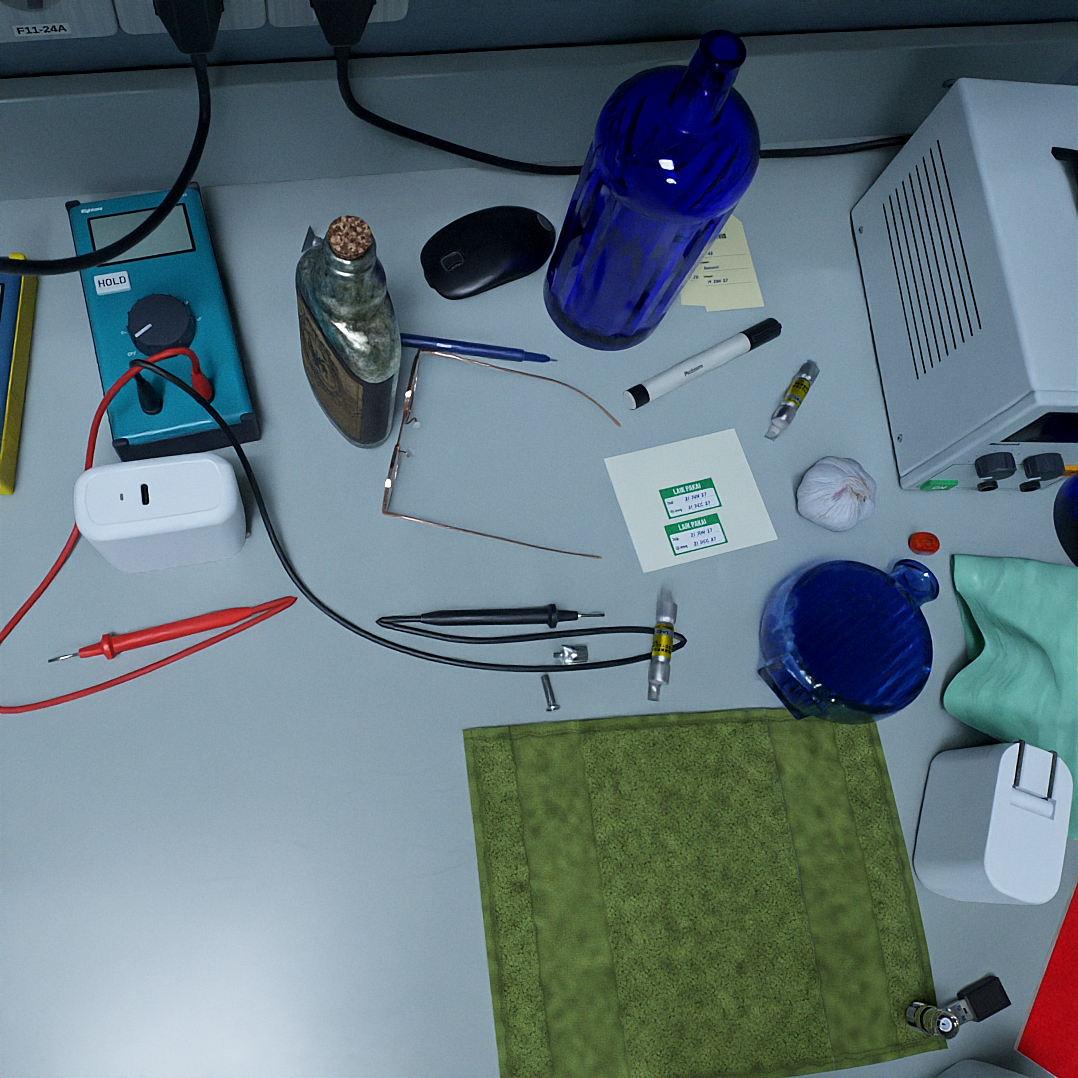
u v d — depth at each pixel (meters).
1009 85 0.641
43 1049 0.538
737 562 0.678
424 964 0.575
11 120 0.629
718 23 0.699
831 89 0.746
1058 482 0.700
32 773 0.583
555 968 0.578
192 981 0.558
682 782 0.621
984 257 0.613
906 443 0.697
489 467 0.680
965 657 0.675
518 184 0.758
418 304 0.715
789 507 0.697
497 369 0.705
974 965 0.610
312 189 0.735
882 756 0.642
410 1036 0.562
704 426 0.710
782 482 0.702
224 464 0.575
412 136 0.674
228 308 0.658
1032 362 0.573
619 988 0.578
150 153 0.681
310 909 0.577
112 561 0.602
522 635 0.641
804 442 0.715
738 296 0.747
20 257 0.652
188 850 0.580
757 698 0.649
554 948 0.581
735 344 0.718
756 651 0.659
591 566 0.665
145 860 0.575
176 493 0.566
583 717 0.631
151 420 0.620
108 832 0.578
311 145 0.701
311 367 0.629
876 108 0.778
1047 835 0.560
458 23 0.656
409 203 0.741
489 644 0.639
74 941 0.557
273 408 0.675
